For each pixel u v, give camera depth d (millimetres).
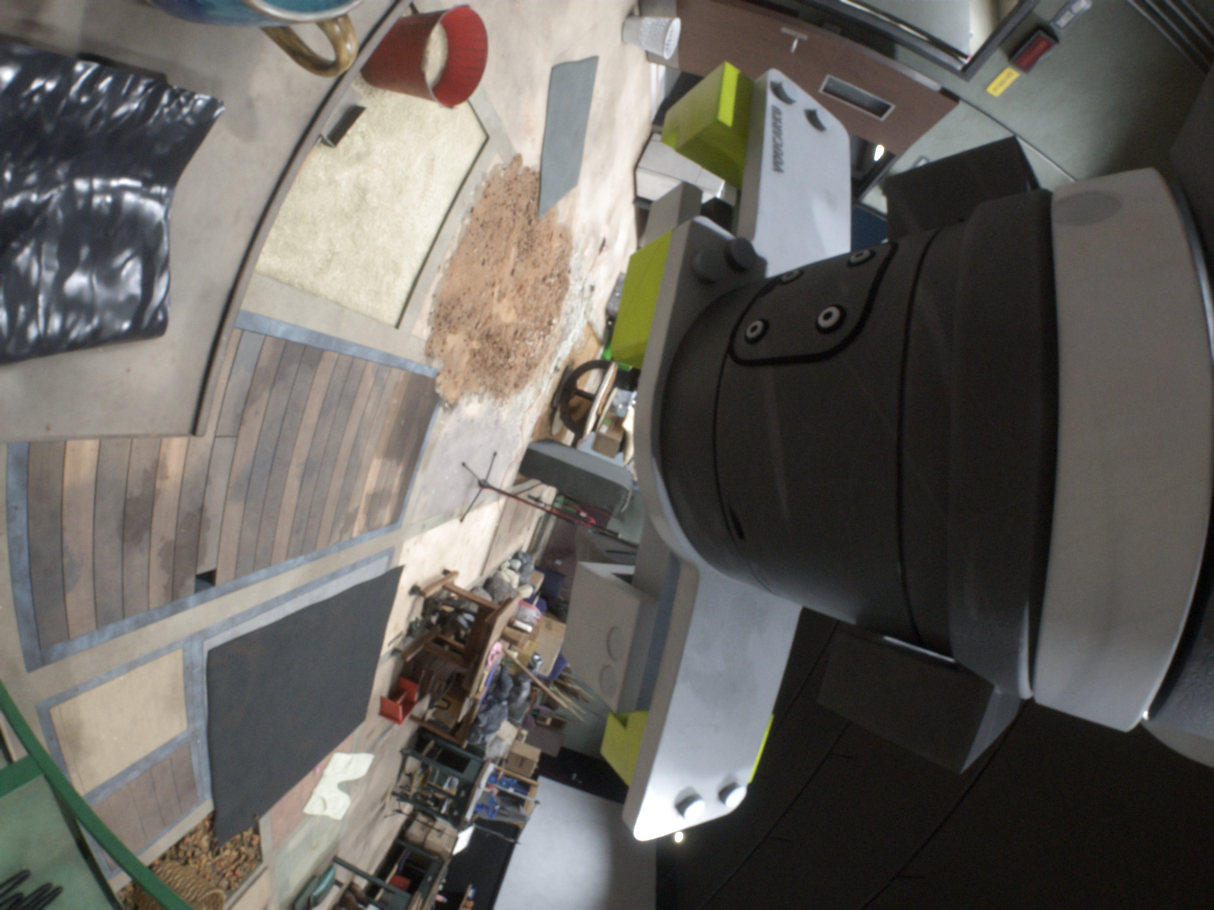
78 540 574
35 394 85
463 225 1738
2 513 374
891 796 3143
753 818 5089
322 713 1983
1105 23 725
